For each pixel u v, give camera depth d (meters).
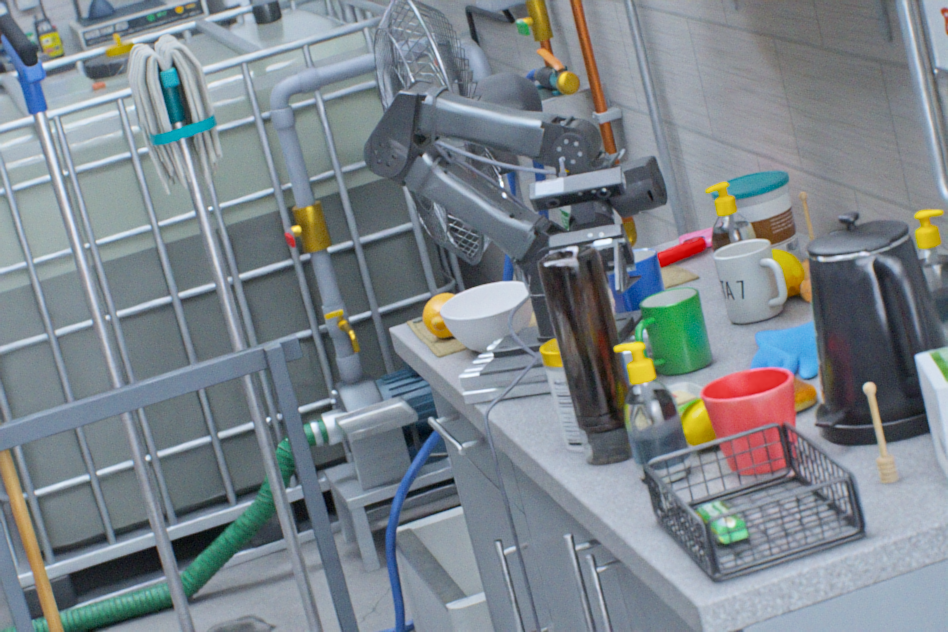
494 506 3.867
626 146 4.852
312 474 4.600
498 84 4.286
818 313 3.003
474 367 3.571
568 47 5.053
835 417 2.975
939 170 3.330
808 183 3.911
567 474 3.157
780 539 2.756
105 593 6.122
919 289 2.977
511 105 4.274
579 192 3.403
